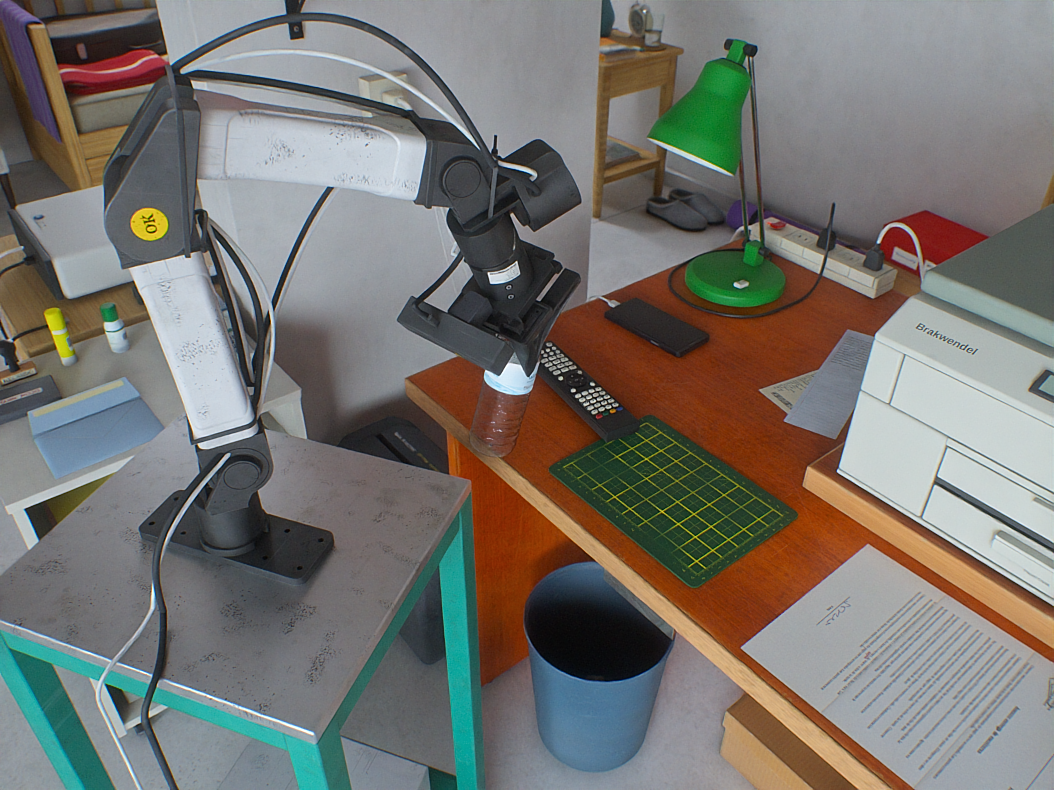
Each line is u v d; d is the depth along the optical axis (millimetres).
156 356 1462
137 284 698
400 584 861
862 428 938
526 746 1557
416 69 1506
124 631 813
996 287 848
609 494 1009
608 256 3105
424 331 854
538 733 1578
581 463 1054
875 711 780
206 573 872
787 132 3077
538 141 807
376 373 1769
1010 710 780
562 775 1512
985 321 854
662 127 1166
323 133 693
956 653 831
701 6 3171
